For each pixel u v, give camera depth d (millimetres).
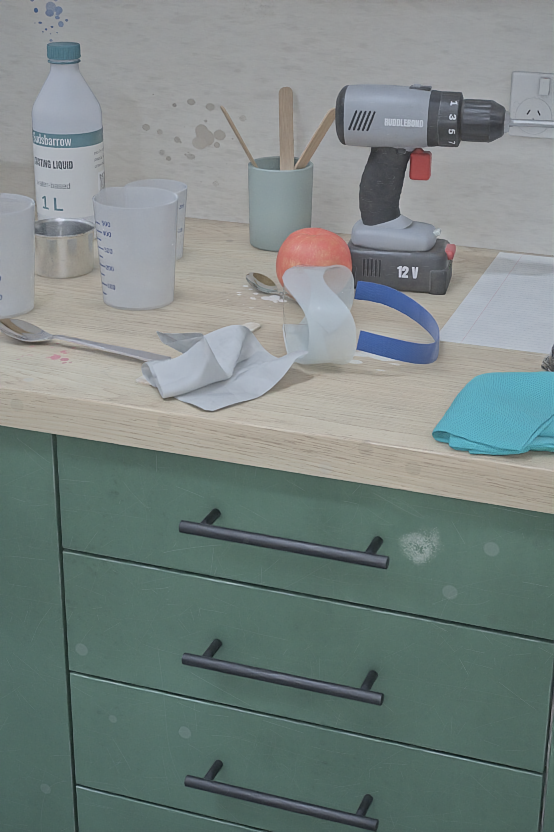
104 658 1498
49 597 1494
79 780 1573
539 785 1371
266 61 1816
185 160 1903
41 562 1481
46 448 1426
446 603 1334
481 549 1301
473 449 1235
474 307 1592
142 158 1924
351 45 1771
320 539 1355
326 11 1767
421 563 1327
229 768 1494
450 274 1675
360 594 1362
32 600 1503
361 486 1320
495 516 1284
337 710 1420
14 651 1537
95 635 1491
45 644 1519
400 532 1323
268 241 1780
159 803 1545
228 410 1320
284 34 1795
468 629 1336
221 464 1363
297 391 1363
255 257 1762
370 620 1369
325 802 1467
